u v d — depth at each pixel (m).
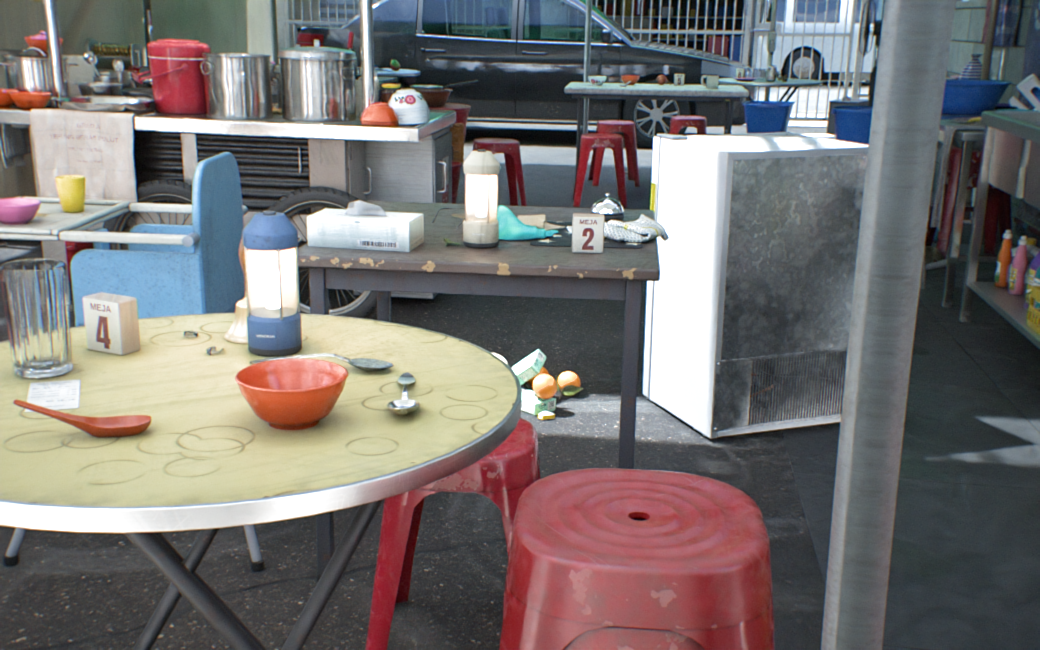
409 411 1.459
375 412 1.482
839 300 3.568
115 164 4.607
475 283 2.432
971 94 5.874
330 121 4.680
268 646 2.382
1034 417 3.833
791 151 3.376
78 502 1.204
